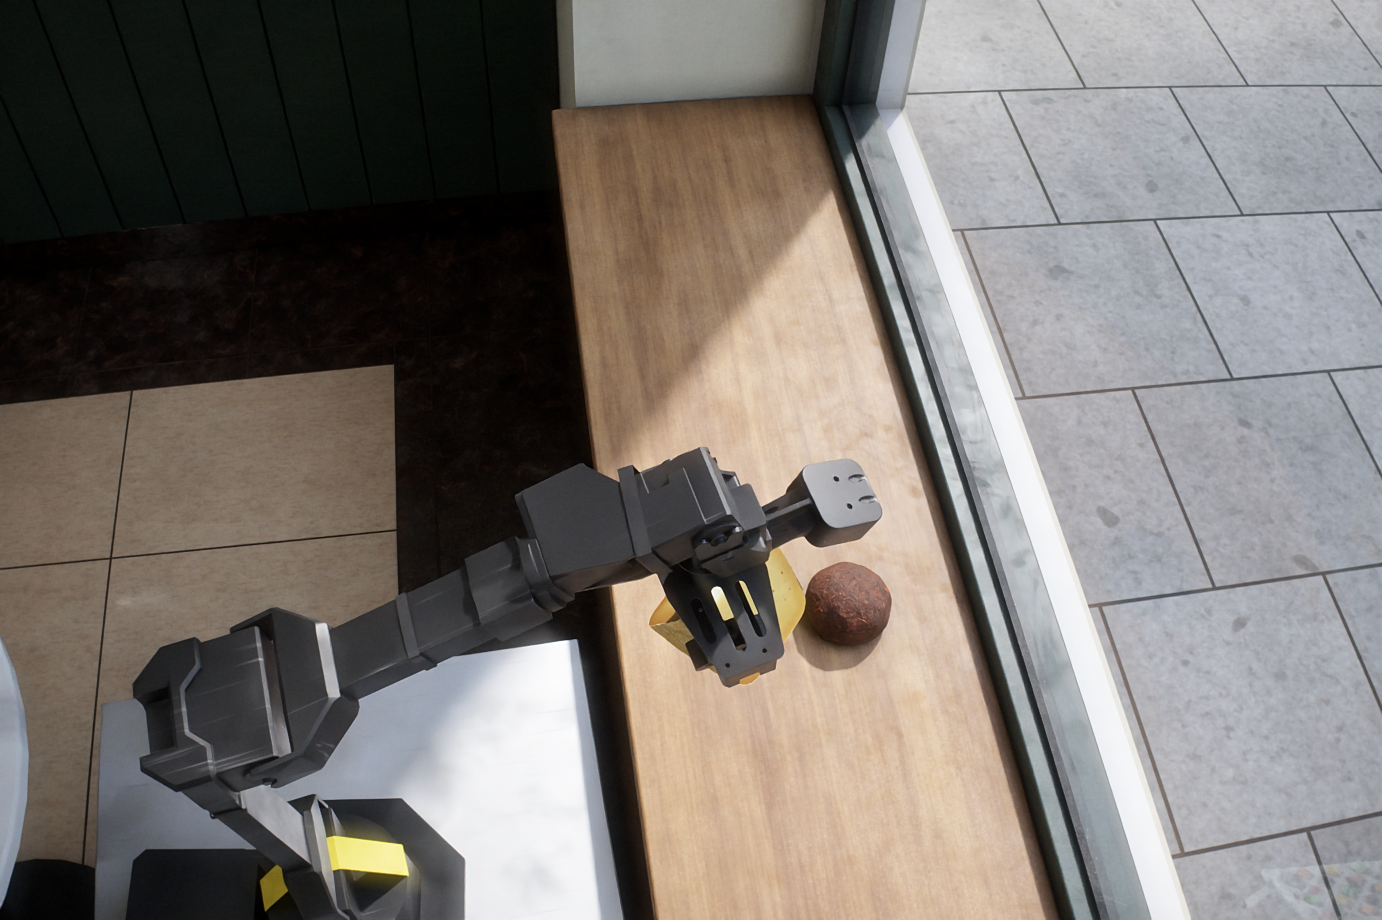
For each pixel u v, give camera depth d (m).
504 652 1.249
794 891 1.057
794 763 1.123
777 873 1.065
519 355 2.114
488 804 1.159
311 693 0.717
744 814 1.094
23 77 1.836
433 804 1.156
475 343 2.124
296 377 2.066
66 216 2.080
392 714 1.205
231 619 1.808
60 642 1.768
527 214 2.270
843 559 1.247
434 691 1.221
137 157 2.008
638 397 1.349
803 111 1.630
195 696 0.732
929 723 1.151
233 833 1.127
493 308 2.170
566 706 1.220
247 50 1.880
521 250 2.251
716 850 1.074
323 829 0.973
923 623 1.210
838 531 0.777
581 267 1.452
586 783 1.176
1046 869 1.077
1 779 0.923
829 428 1.338
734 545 0.714
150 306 2.141
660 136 1.588
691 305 1.426
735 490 0.750
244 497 1.928
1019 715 1.132
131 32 1.812
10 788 0.919
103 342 2.091
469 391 2.066
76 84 1.867
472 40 1.940
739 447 1.318
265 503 1.924
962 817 1.101
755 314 1.423
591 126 1.593
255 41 1.869
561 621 1.836
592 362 1.373
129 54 1.843
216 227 2.168
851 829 1.090
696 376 1.369
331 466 1.969
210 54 1.873
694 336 1.401
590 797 1.169
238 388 2.047
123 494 1.919
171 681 0.734
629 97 1.614
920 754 1.133
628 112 1.612
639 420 1.331
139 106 1.926
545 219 2.287
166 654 0.744
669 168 1.554
